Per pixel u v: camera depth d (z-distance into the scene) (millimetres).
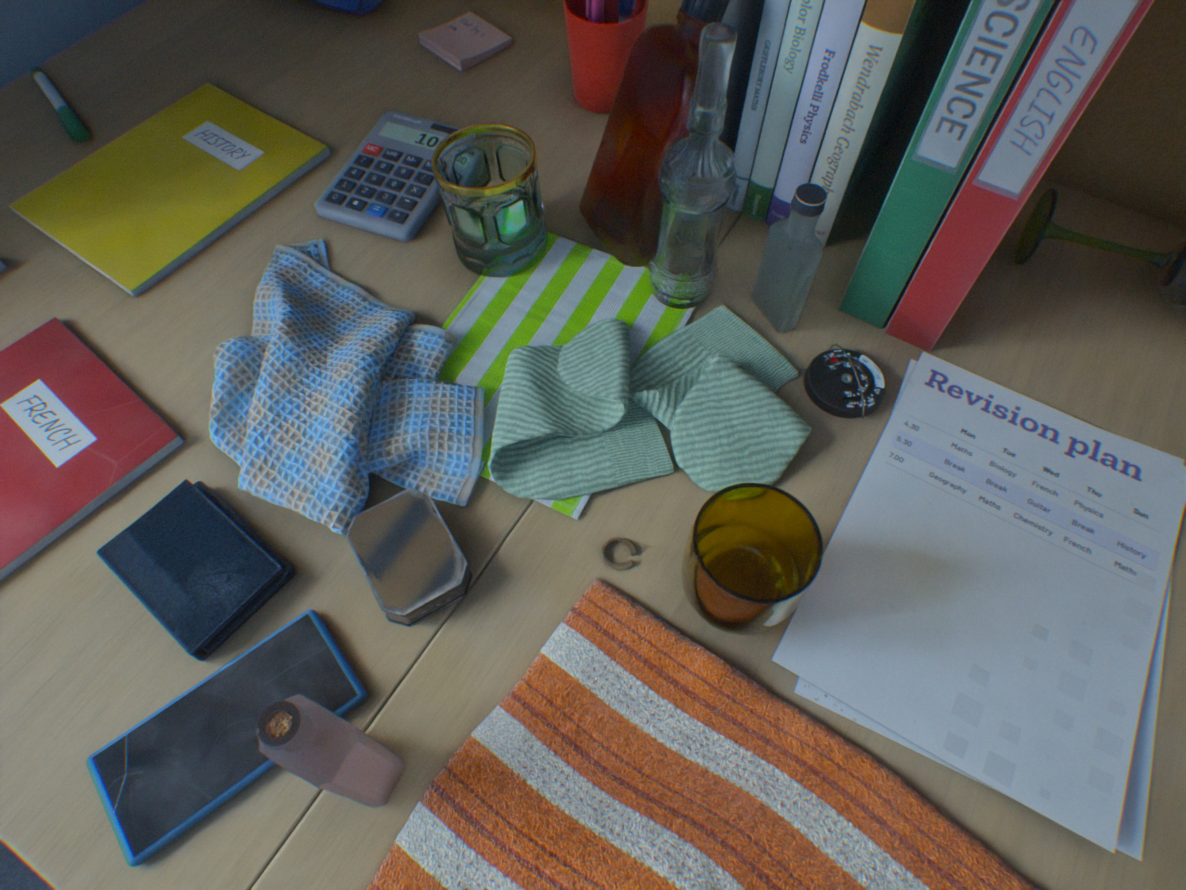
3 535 523
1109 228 698
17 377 594
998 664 489
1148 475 562
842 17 521
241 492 551
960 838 434
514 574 520
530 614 505
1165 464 567
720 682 473
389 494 551
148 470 559
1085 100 424
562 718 467
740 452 553
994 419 586
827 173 619
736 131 715
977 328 635
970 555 528
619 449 563
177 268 664
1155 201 694
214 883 424
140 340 622
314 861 430
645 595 513
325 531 535
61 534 532
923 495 552
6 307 639
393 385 575
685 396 579
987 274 667
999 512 545
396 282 657
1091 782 448
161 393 595
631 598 511
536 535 535
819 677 484
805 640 496
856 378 597
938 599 511
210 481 555
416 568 498
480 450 556
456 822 437
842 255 678
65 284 653
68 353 606
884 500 549
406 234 673
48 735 464
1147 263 676
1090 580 519
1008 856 434
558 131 764
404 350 601
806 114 590
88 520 538
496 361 610
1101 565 525
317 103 785
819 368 602
